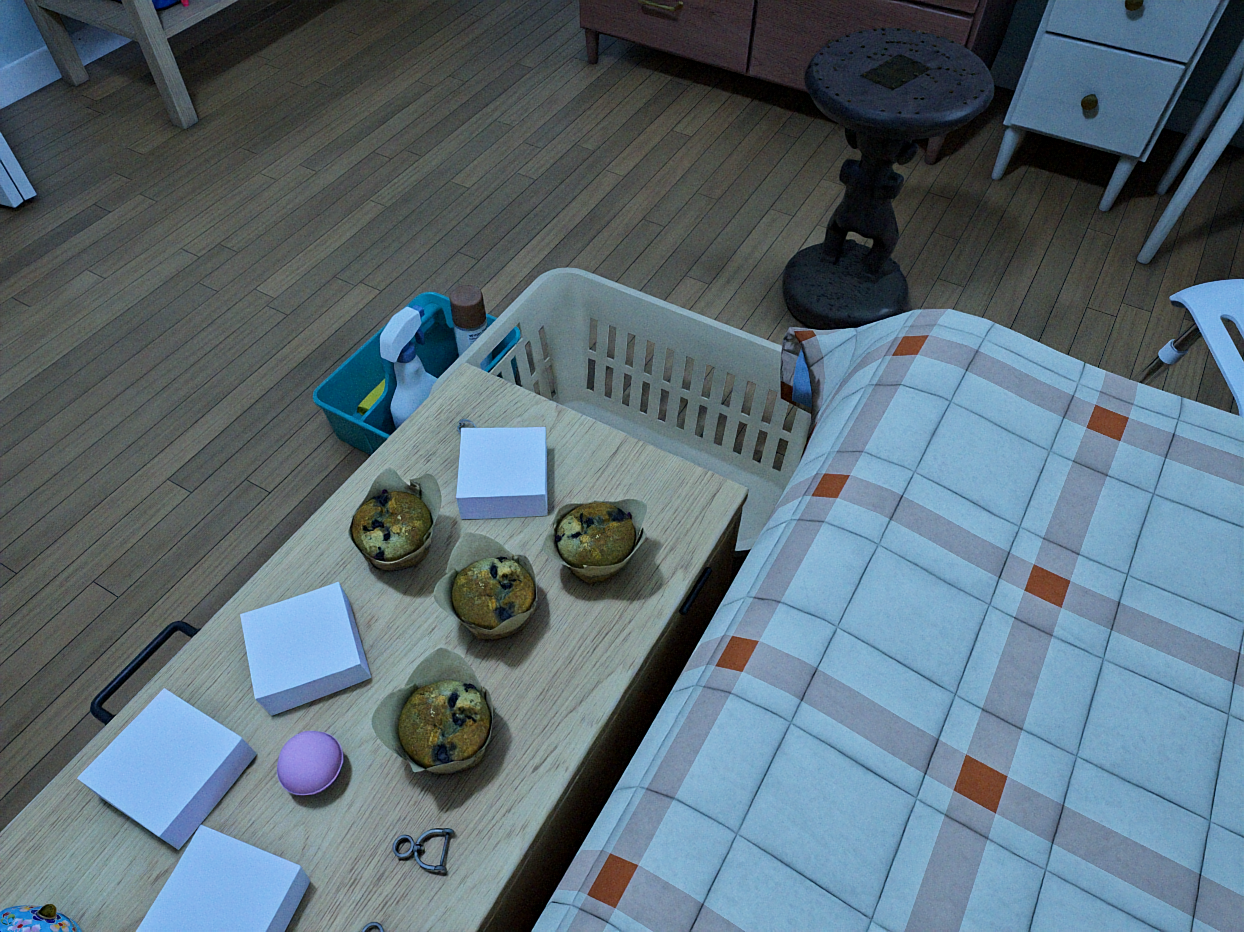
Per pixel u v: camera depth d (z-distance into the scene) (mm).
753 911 588
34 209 2046
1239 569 763
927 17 1904
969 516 789
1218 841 630
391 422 1588
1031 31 2263
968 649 715
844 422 870
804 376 1225
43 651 1364
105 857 741
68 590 1429
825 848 617
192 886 694
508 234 1994
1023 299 1860
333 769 754
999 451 829
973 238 1984
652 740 695
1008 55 2321
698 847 609
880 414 852
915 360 884
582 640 862
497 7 2661
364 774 782
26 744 1275
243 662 848
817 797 635
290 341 1783
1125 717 685
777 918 588
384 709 758
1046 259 1939
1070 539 783
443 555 922
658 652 896
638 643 860
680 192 2092
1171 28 1720
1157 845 628
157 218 2027
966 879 613
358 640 848
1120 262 1932
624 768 988
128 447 1613
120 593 1426
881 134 1421
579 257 1945
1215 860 622
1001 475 817
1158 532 786
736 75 2419
